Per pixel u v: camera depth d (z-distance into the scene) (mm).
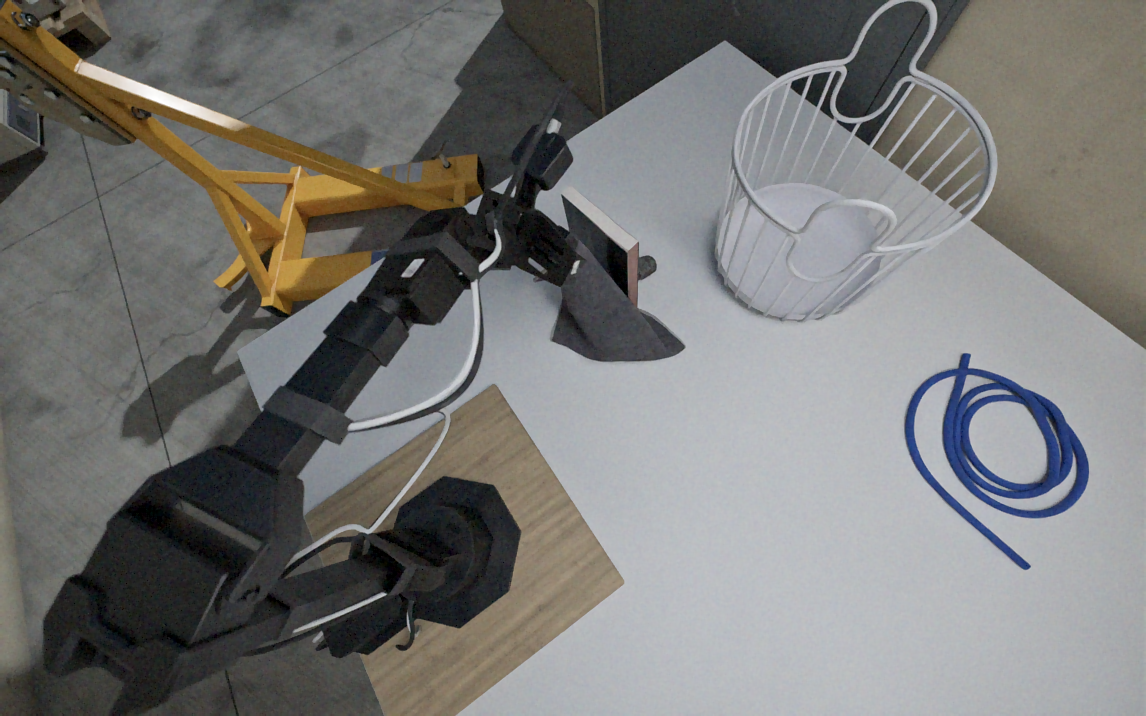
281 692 1269
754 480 645
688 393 700
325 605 358
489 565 624
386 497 683
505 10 2048
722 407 686
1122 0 511
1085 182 633
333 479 721
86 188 2097
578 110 1897
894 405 658
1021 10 587
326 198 1766
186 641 220
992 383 644
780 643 575
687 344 728
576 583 611
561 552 627
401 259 342
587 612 599
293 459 275
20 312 1879
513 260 424
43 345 1804
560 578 616
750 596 596
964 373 644
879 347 690
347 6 2342
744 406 683
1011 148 685
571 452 690
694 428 681
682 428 683
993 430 631
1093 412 623
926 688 542
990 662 543
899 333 693
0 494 1563
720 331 729
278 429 279
